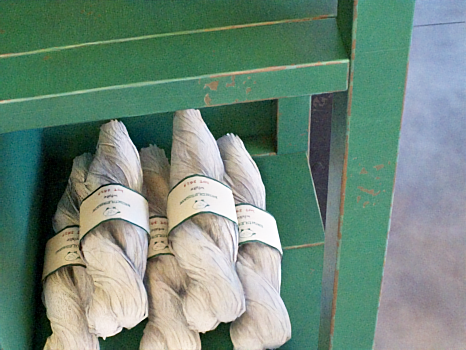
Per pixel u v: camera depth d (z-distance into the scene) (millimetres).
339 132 556
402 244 2516
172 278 781
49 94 488
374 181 564
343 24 512
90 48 519
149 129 951
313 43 514
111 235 778
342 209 576
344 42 514
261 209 833
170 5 551
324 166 1029
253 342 736
